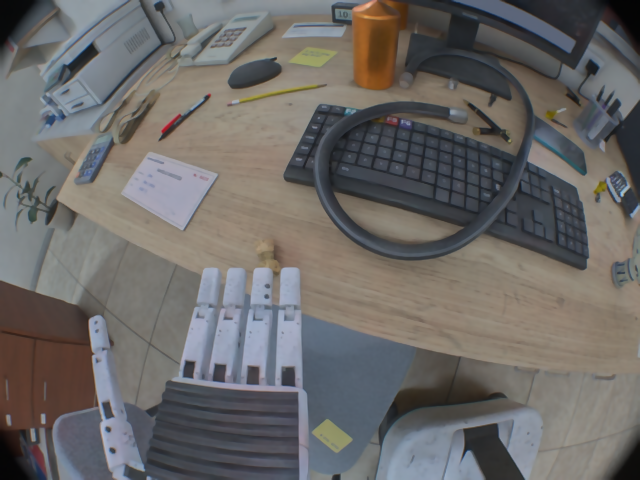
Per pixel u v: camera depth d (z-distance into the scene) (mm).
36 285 1195
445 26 430
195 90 414
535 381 730
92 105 537
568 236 219
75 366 700
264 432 88
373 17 229
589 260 220
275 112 352
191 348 131
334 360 485
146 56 606
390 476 430
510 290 229
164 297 1050
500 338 213
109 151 394
